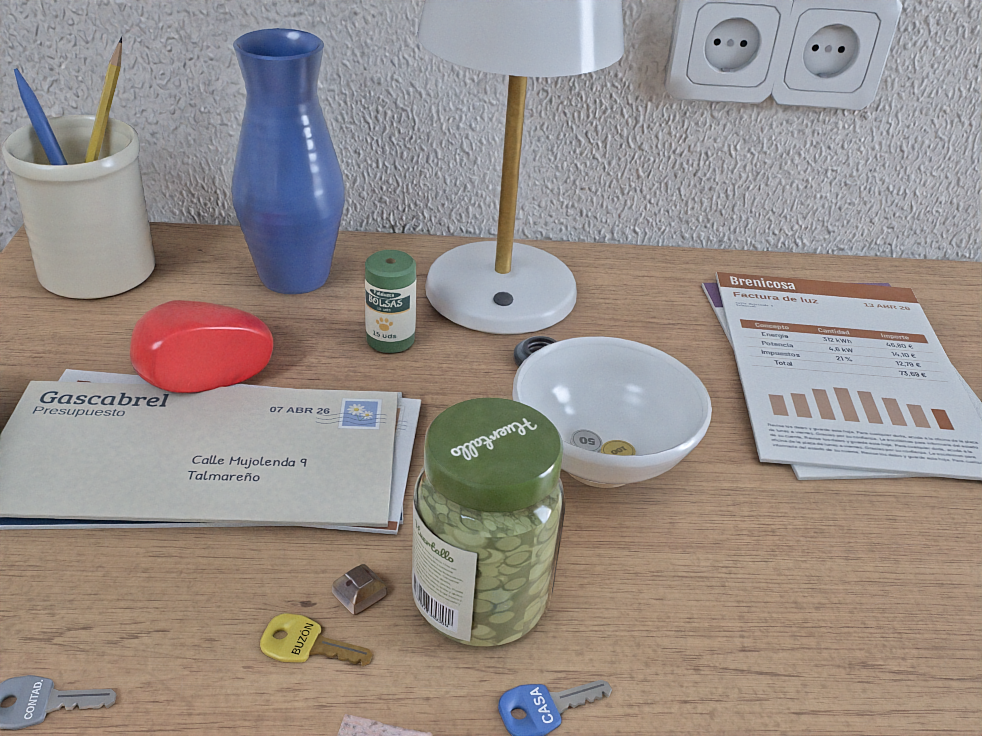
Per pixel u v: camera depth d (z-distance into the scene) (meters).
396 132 0.737
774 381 0.633
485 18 0.538
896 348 0.671
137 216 0.664
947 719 0.444
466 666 0.452
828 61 0.702
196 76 0.710
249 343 0.592
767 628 0.480
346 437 0.561
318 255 0.674
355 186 0.764
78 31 0.689
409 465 0.552
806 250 0.800
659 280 0.736
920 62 0.706
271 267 0.674
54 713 0.420
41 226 0.637
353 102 0.722
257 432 0.560
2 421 0.568
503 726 0.428
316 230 0.655
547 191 0.767
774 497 0.554
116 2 0.677
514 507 0.406
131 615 0.464
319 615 0.470
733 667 0.460
